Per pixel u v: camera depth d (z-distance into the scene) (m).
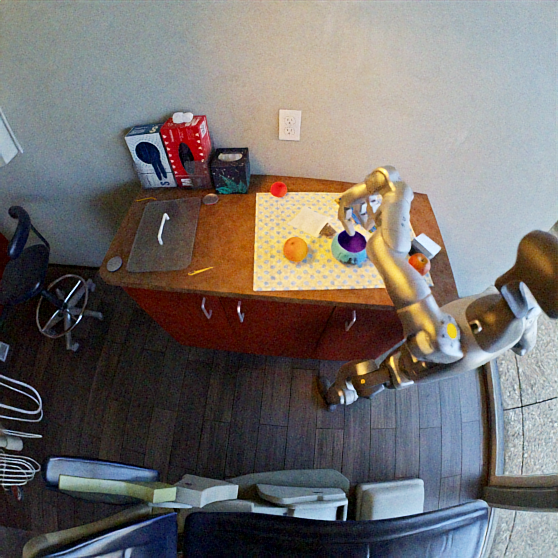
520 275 0.282
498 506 0.806
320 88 0.655
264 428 1.281
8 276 1.031
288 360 1.470
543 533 0.597
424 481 1.095
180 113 0.704
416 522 0.528
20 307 1.592
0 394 1.219
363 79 0.609
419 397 1.343
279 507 0.914
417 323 0.387
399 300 0.409
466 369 0.392
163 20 0.465
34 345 1.446
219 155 0.805
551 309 0.236
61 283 1.710
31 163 0.881
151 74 0.619
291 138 0.816
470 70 0.486
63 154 0.866
